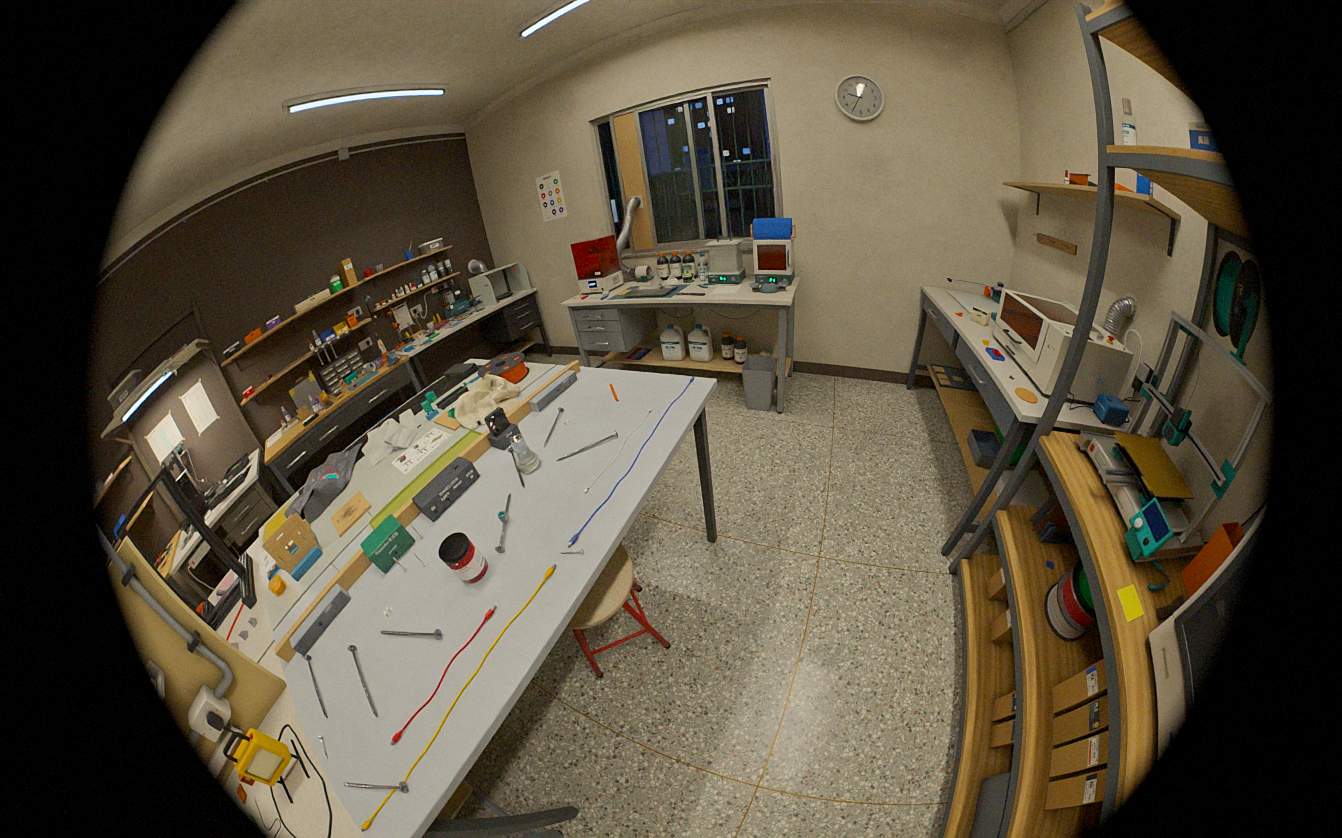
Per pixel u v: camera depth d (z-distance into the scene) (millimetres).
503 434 815
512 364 1146
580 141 2077
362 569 478
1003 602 719
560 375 1068
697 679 894
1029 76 571
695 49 1427
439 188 2300
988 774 282
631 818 490
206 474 713
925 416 1830
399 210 2010
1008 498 728
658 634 953
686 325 2670
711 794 552
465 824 202
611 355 2791
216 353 796
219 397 847
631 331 2347
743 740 694
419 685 308
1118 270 487
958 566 935
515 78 1711
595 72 1698
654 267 2490
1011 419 724
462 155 2391
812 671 849
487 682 334
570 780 592
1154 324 337
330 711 207
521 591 473
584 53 1587
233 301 869
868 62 1120
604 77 1709
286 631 298
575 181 2295
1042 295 1081
